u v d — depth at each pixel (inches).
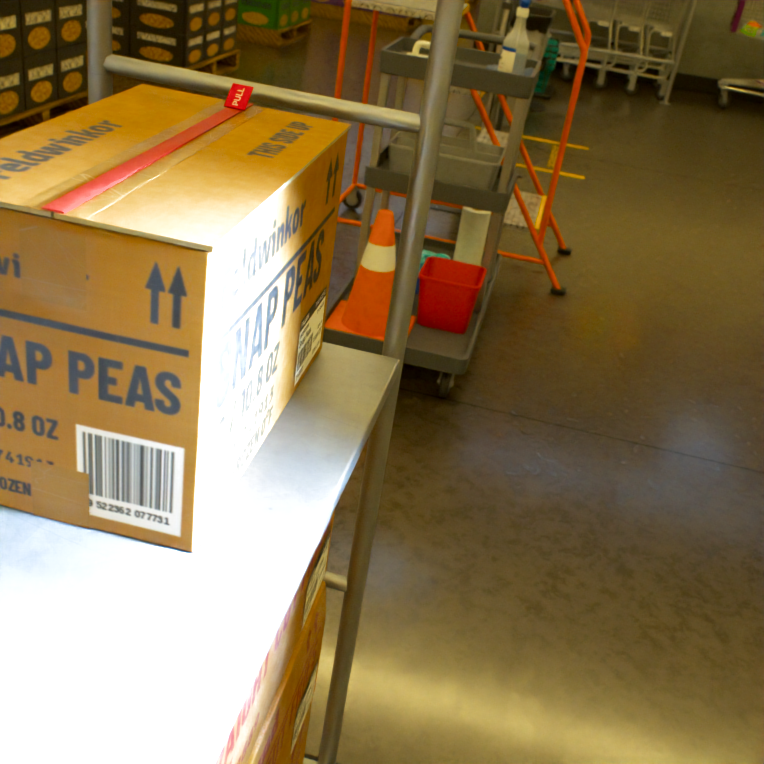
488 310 146.96
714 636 87.02
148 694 23.98
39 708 23.18
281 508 31.54
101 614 26.19
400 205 187.65
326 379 39.87
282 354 34.45
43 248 25.03
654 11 348.33
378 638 80.78
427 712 74.39
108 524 29.07
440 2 35.67
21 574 27.16
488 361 131.07
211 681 24.62
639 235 191.49
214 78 39.12
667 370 136.44
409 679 77.16
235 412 29.84
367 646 79.77
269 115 36.86
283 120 36.47
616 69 331.20
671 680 81.25
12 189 25.63
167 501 28.16
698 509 105.34
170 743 22.78
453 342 120.87
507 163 120.56
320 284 38.62
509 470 107.07
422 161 38.39
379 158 125.02
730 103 332.89
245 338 29.05
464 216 141.95
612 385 129.74
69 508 28.99
